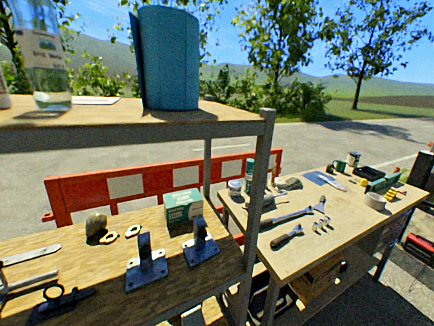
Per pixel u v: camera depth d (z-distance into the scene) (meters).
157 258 0.587
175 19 0.383
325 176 1.526
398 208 1.157
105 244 0.633
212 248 0.638
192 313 0.812
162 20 0.377
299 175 1.511
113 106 0.448
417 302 1.577
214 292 0.534
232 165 1.485
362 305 1.523
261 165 0.462
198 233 0.596
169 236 0.685
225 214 1.210
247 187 1.178
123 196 1.146
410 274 1.816
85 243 0.631
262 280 1.428
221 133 0.379
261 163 0.460
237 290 1.296
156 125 0.316
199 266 0.581
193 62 0.441
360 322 1.407
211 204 0.888
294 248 0.804
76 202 1.032
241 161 1.518
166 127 0.322
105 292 0.492
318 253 0.788
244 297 0.618
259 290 1.233
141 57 0.439
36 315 0.432
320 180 1.449
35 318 0.427
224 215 1.215
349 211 1.090
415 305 1.553
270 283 0.793
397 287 1.690
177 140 0.339
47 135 0.250
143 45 0.412
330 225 0.962
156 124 0.316
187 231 0.715
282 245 0.815
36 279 0.488
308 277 1.224
